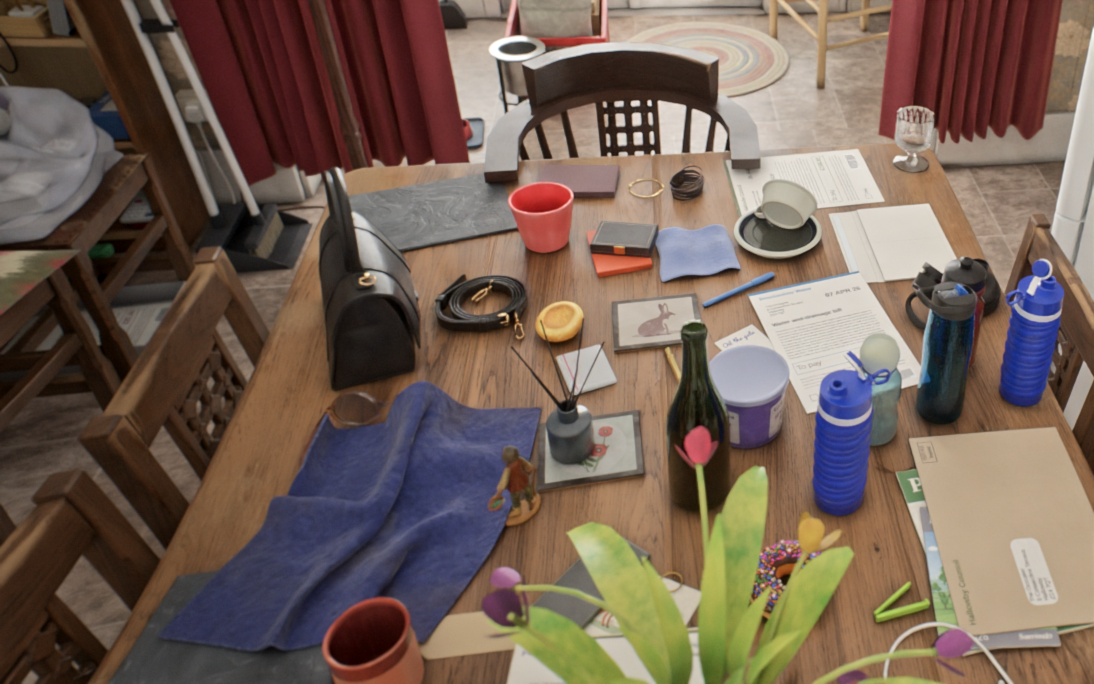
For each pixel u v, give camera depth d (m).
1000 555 1.331
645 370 1.590
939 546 1.336
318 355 1.576
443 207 1.914
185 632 1.189
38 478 2.284
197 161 2.786
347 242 1.440
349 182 1.973
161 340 1.420
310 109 2.866
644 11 4.542
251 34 2.800
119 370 2.458
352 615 1.115
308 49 2.829
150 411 1.365
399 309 1.515
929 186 2.095
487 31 4.275
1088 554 1.342
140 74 2.756
